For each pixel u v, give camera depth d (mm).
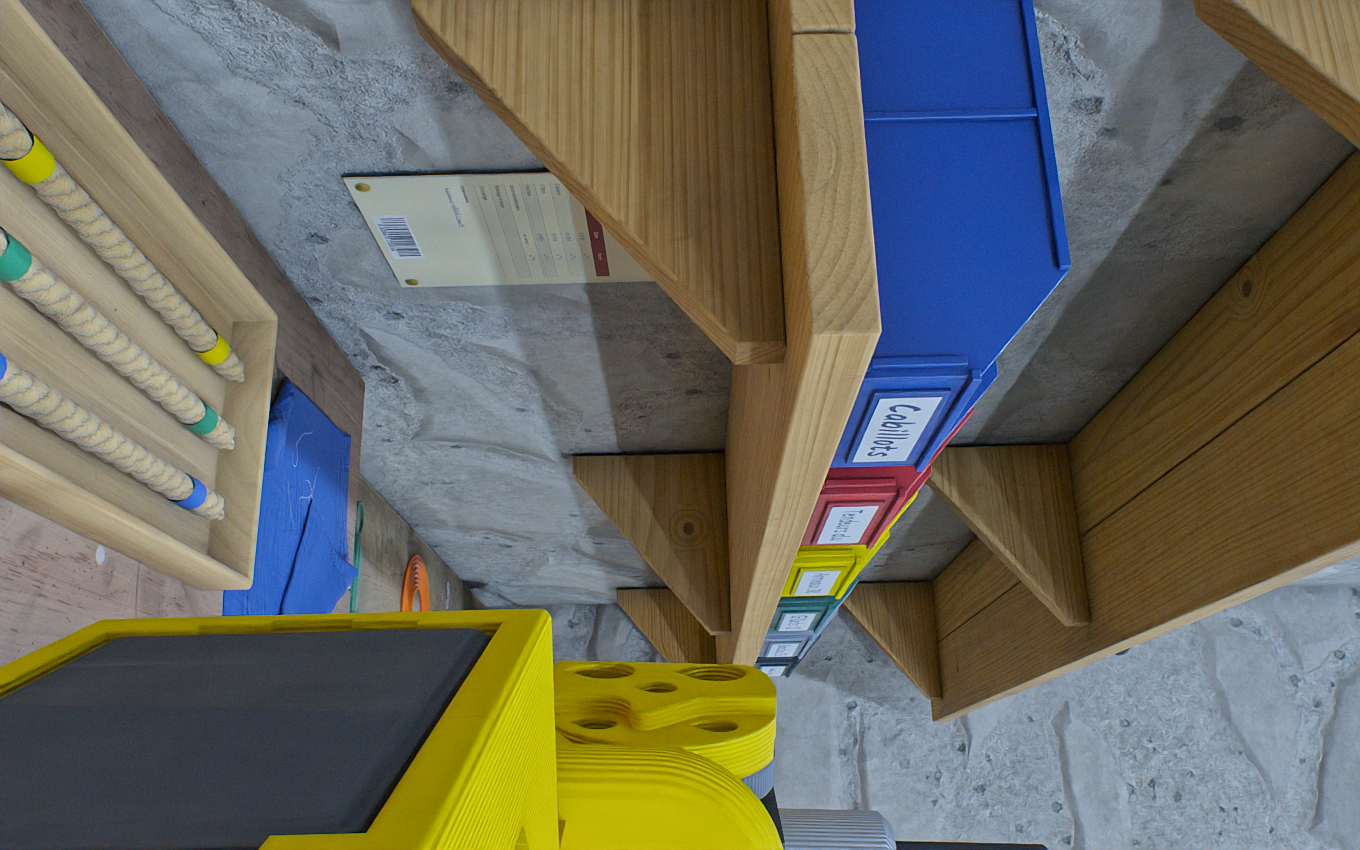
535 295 867
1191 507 932
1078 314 923
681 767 83
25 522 486
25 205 484
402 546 1457
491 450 1220
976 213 477
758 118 503
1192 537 931
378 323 908
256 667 64
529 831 64
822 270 392
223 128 653
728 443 1120
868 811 107
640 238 485
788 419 470
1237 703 2010
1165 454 980
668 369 1014
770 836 84
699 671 107
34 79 476
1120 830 1945
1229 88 639
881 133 490
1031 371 1039
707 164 496
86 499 478
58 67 469
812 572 794
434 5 523
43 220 498
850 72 417
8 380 443
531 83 510
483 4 523
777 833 85
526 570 1793
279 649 68
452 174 704
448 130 660
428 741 51
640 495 1216
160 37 577
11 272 451
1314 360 746
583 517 1493
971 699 1679
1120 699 2014
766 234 485
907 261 470
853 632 2055
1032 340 971
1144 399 1021
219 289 663
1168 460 974
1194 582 930
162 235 602
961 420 628
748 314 473
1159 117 664
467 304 879
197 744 51
